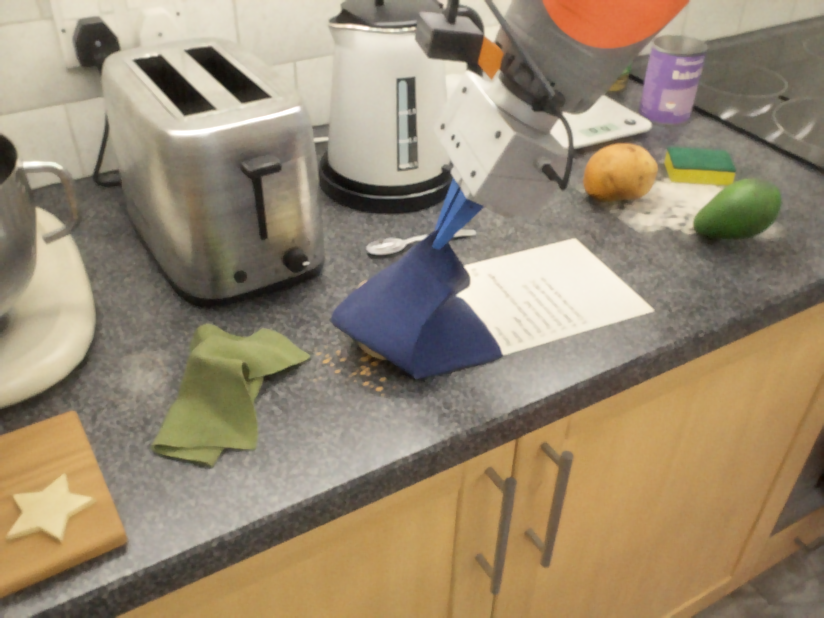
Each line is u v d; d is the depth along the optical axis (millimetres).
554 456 777
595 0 563
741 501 1196
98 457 650
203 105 772
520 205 641
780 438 1134
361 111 909
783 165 1082
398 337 708
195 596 644
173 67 821
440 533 796
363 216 957
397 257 888
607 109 1174
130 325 785
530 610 1017
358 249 900
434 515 771
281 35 1045
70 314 743
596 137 1099
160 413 691
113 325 785
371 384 725
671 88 1138
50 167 679
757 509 1254
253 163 713
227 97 758
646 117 1183
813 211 985
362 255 890
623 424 867
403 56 872
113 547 577
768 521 1300
